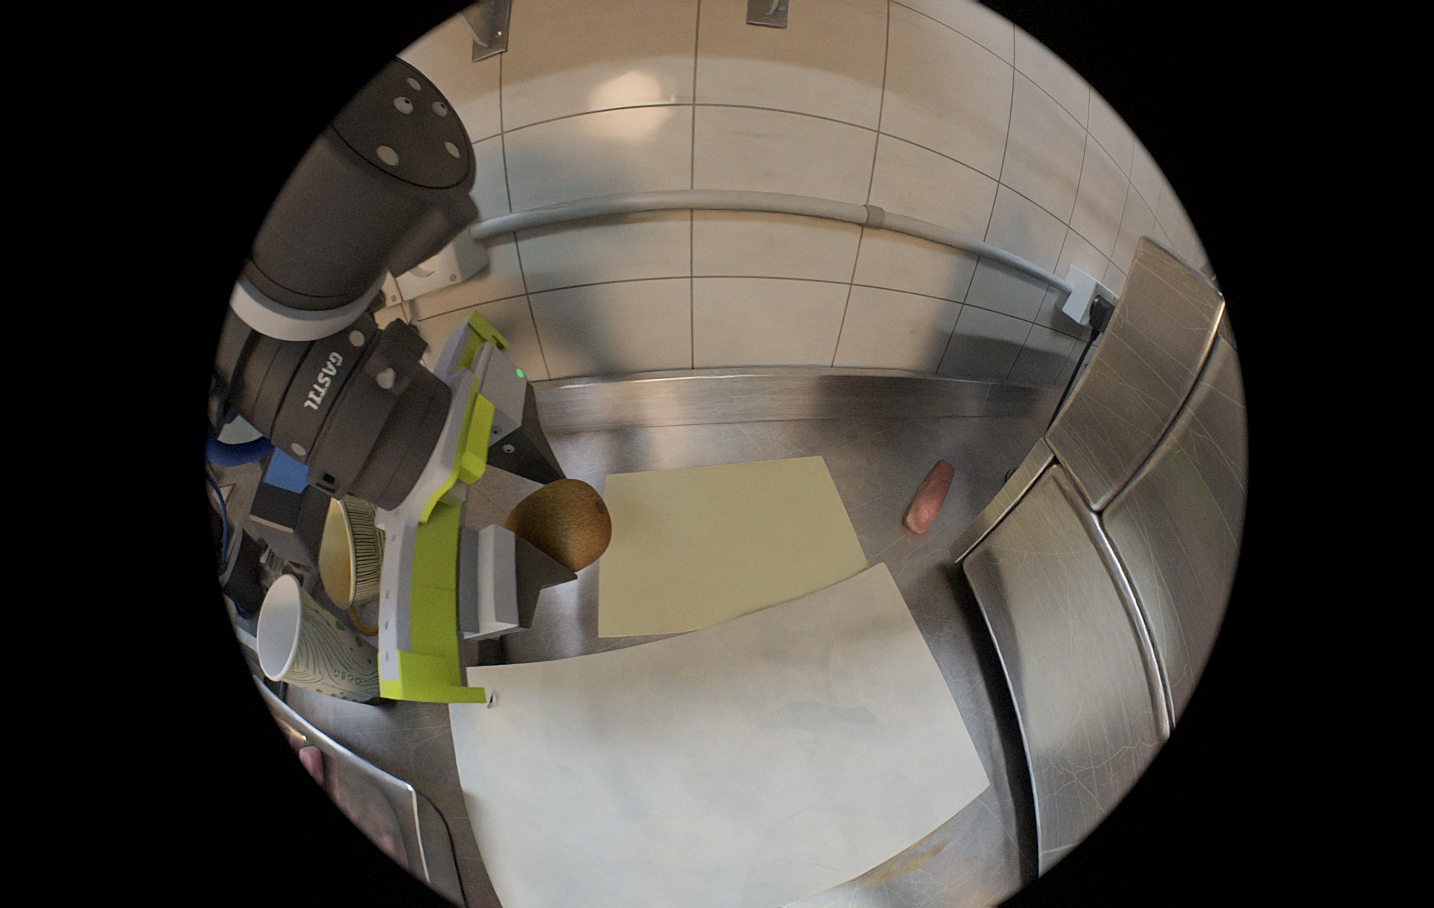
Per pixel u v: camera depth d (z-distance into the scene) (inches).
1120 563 3.80
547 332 11.35
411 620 2.66
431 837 2.42
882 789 5.49
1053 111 4.38
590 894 3.10
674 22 4.16
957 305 12.21
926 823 4.49
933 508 10.69
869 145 7.57
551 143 6.59
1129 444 3.65
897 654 8.14
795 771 6.07
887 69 5.30
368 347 2.53
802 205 8.62
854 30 4.27
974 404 15.45
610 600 9.08
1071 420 5.20
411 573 2.96
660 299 11.23
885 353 13.91
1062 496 5.53
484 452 4.13
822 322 12.60
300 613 3.15
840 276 11.21
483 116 5.11
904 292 11.76
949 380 14.11
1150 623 2.58
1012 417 16.57
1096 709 3.18
